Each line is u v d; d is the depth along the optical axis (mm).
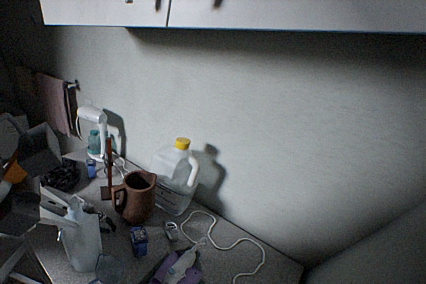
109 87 856
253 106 485
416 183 351
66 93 1058
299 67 395
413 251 303
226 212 689
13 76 1765
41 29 1058
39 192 280
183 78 587
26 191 260
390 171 367
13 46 1454
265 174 535
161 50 599
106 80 850
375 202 401
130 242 607
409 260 298
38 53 1208
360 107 360
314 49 370
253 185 574
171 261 493
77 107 1146
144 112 767
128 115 845
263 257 570
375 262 357
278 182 520
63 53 1004
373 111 351
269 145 497
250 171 562
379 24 154
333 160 420
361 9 157
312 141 432
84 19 392
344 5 162
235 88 497
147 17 293
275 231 587
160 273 469
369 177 391
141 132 832
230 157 588
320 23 175
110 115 941
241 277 528
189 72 566
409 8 142
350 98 364
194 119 620
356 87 353
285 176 501
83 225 401
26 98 1769
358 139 379
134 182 639
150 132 792
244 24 214
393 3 146
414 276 274
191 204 743
